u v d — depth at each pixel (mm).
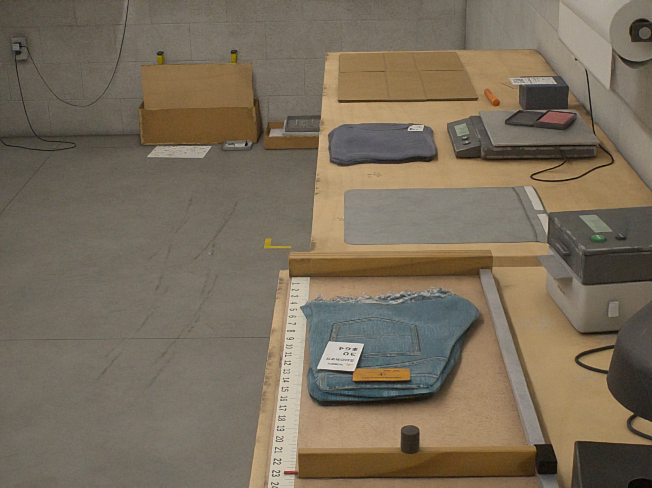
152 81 5818
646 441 1360
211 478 2900
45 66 5933
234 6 5797
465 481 1263
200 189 5147
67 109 6021
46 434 3124
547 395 1473
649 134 2269
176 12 5814
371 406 1428
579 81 2954
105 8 5812
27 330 3764
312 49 5875
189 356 3559
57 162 5604
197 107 5867
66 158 5666
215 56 5898
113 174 5393
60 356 3577
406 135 2607
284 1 5783
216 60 5906
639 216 1707
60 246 4499
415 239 2019
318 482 1268
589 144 2434
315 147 5724
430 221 2105
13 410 3255
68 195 5108
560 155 2449
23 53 5862
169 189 5157
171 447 3046
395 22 5814
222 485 2868
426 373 1454
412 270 1821
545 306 1736
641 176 2337
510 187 2283
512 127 2554
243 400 3284
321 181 2349
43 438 3104
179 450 3031
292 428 1380
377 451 1261
